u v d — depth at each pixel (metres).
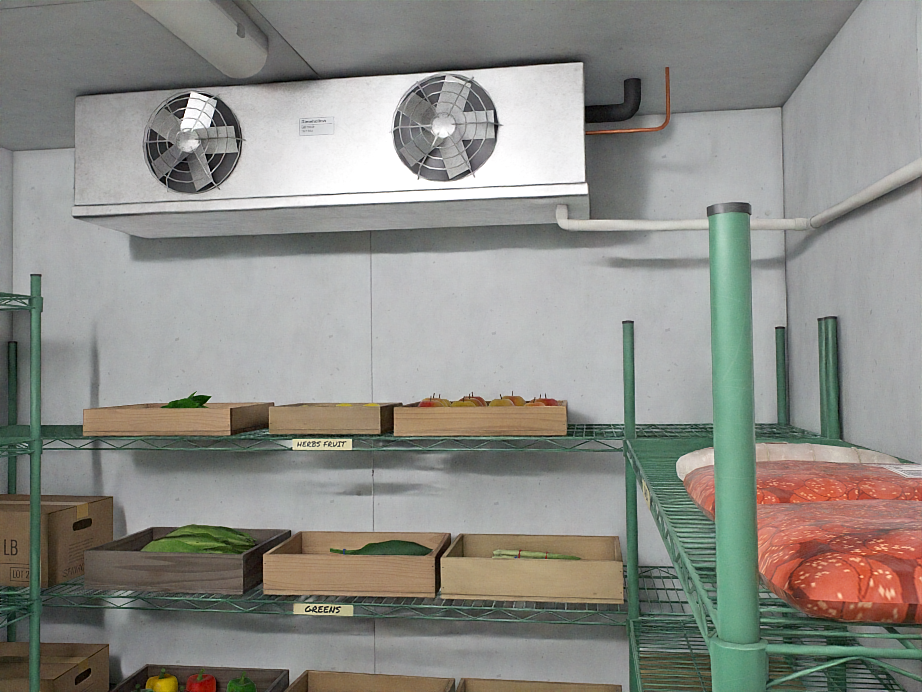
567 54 1.936
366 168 2.015
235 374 2.578
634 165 2.411
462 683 2.279
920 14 1.374
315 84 2.041
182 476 2.595
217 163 2.071
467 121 1.958
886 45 1.531
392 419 2.210
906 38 1.435
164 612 2.590
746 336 0.506
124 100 2.118
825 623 0.541
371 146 2.015
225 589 2.105
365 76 2.027
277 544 2.320
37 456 2.094
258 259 2.578
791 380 2.298
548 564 1.999
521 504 2.432
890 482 0.827
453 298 2.480
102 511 2.416
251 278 2.579
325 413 2.126
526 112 1.959
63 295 2.675
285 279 2.562
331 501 2.519
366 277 2.523
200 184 2.066
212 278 2.599
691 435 2.008
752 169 2.360
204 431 2.122
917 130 1.395
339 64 1.981
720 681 0.502
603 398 2.405
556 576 1.996
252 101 2.065
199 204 2.074
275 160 2.051
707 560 0.719
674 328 2.380
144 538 2.435
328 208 2.044
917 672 1.437
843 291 1.815
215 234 2.416
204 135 2.057
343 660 2.499
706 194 2.377
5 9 1.657
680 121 2.395
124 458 2.626
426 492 2.476
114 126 2.120
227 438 2.073
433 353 2.485
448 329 2.480
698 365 2.367
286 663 2.526
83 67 1.978
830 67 1.881
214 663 2.561
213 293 2.597
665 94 2.233
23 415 2.684
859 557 0.537
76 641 2.633
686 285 2.378
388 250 2.515
